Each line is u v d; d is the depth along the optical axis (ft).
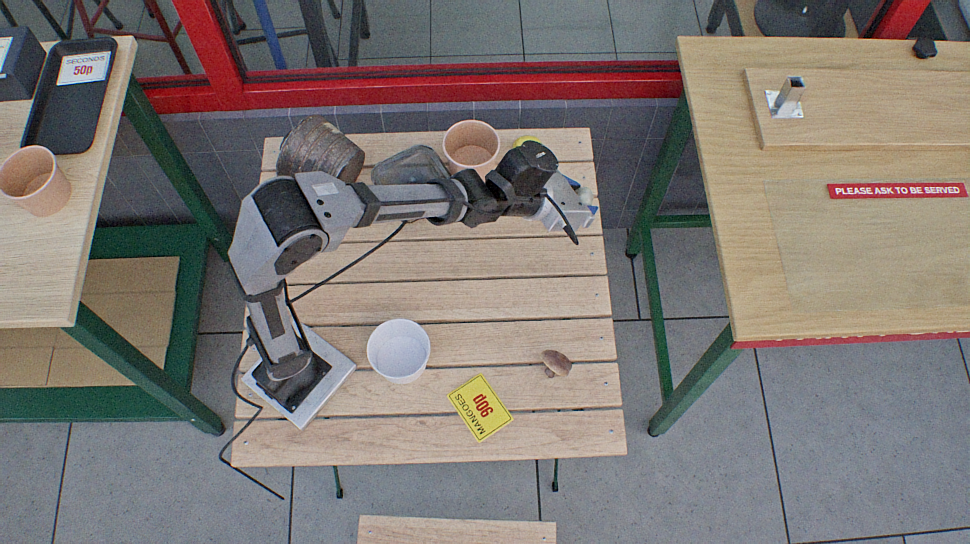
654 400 6.185
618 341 6.408
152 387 4.716
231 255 2.713
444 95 5.172
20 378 5.495
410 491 5.849
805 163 4.076
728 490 5.867
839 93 4.215
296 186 2.641
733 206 3.949
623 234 6.858
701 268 6.716
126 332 5.672
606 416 3.723
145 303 5.780
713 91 4.284
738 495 5.849
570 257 4.103
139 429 6.026
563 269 4.071
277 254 2.527
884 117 4.146
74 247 3.625
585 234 4.188
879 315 3.684
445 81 5.078
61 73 4.089
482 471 5.923
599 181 6.139
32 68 4.018
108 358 4.195
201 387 6.191
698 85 4.301
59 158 3.857
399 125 5.350
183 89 5.044
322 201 2.627
